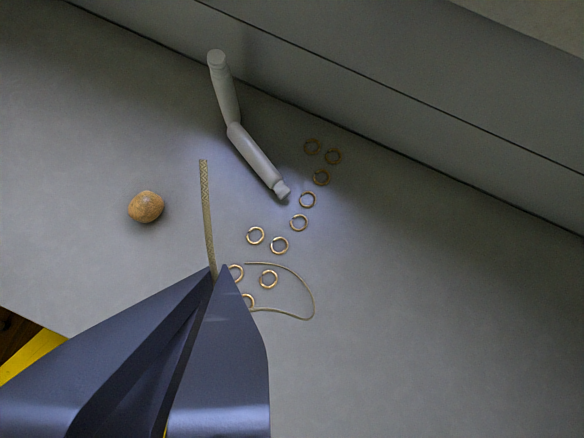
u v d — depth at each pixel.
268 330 0.401
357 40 0.303
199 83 0.464
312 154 0.451
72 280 0.398
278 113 0.462
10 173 0.420
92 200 0.419
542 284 0.436
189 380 0.057
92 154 0.432
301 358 0.397
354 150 0.458
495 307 0.426
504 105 0.298
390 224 0.439
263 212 0.431
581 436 0.400
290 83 0.420
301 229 0.425
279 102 0.466
